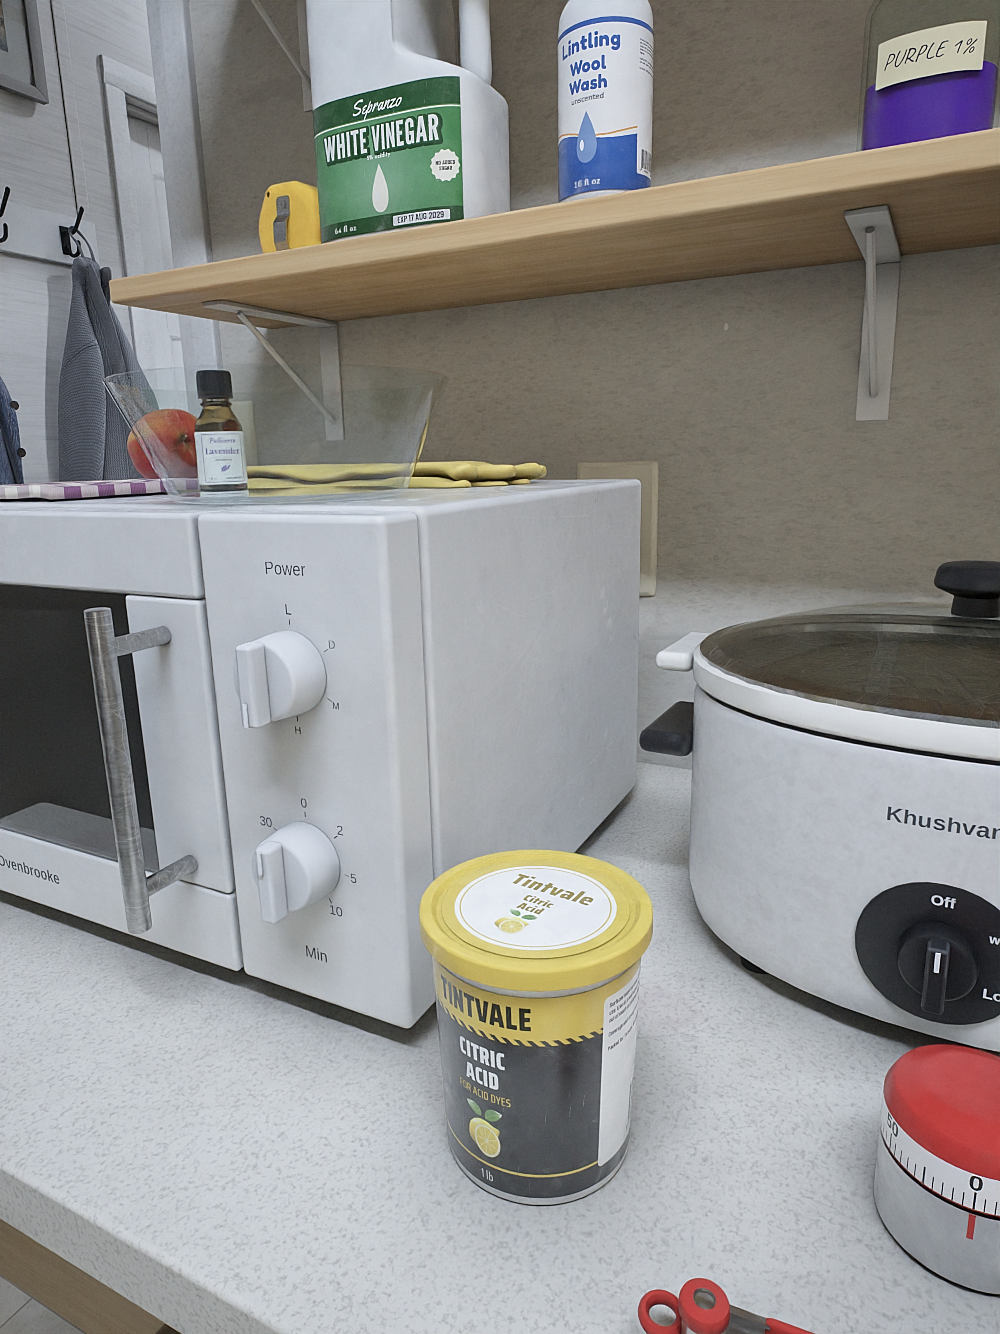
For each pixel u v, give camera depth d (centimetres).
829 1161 35.6
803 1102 38.9
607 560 61.0
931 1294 30.0
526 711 50.8
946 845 38.4
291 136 86.8
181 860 46.3
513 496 47.2
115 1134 38.1
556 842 57.0
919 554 68.4
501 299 78.3
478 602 44.2
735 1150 36.3
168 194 94.9
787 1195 34.1
